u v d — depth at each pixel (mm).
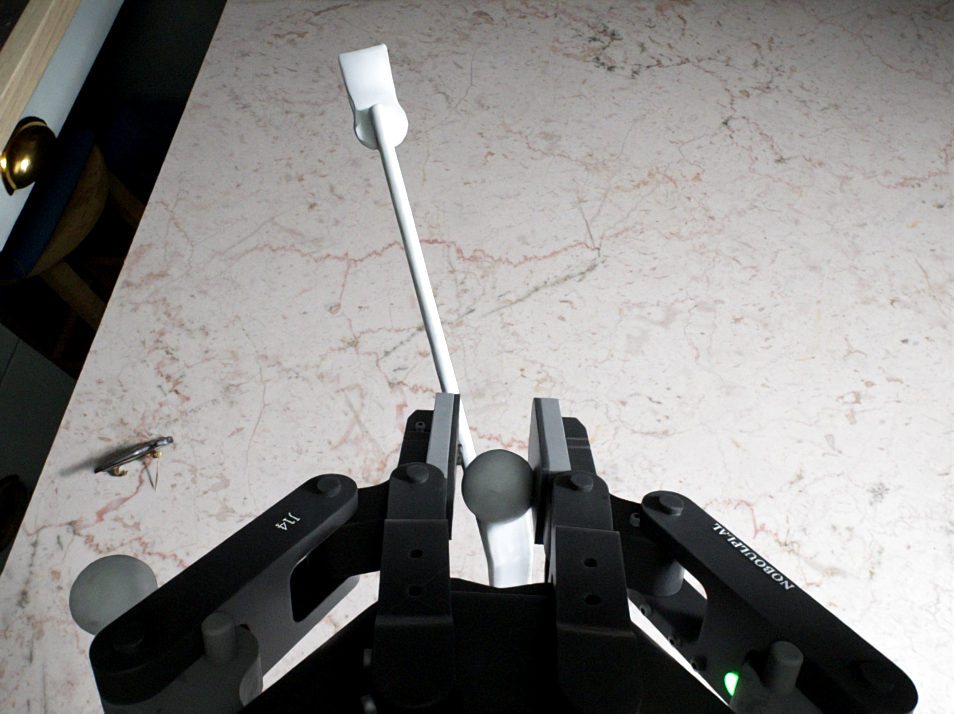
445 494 158
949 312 541
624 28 676
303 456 504
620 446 502
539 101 639
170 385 529
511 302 553
